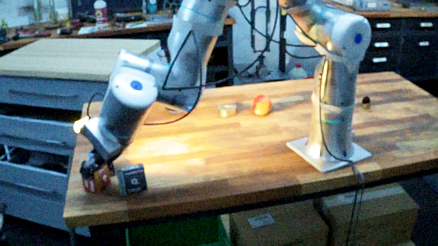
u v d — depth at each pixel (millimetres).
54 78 2034
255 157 1248
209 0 862
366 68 3469
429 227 2109
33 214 2067
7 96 2194
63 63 2096
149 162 1240
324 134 1180
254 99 1496
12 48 2759
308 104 1589
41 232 2187
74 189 1117
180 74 928
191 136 1382
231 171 1183
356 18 1015
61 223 2022
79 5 3215
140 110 836
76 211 1027
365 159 1212
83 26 3054
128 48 2285
